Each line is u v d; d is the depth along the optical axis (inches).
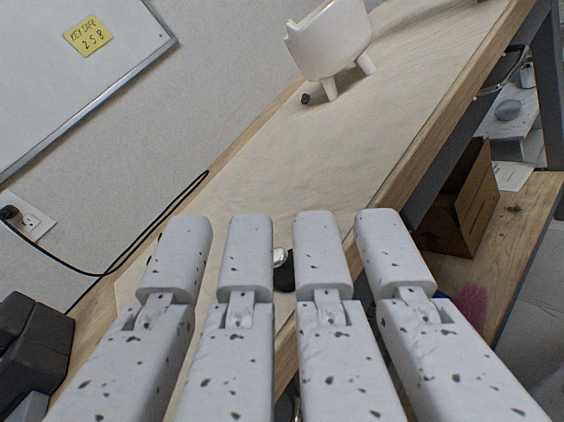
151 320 2.35
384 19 28.97
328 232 3.04
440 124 12.36
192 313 2.60
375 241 2.92
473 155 33.63
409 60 17.84
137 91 27.50
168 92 29.04
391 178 11.15
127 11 25.83
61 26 23.46
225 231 17.13
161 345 2.04
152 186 29.40
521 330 33.09
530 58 44.10
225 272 2.68
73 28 23.85
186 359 11.10
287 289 9.91
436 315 2.28
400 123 13.37
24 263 24.53
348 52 18.77
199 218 3.33
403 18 25.03
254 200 17.66
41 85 23.27
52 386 16.27
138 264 23.15
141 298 2.68
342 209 11.57
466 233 30.66
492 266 30.73
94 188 26.62
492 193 34.05
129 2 25.82
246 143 28.73
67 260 26.21
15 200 23.51
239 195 19.85
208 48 30.65
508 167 37.90
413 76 15.94
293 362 9.36
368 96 17.90
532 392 19.06
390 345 2.30
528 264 30.81
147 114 28.25
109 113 26.48
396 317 2.23
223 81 32.05
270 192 17.01
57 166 24.89
